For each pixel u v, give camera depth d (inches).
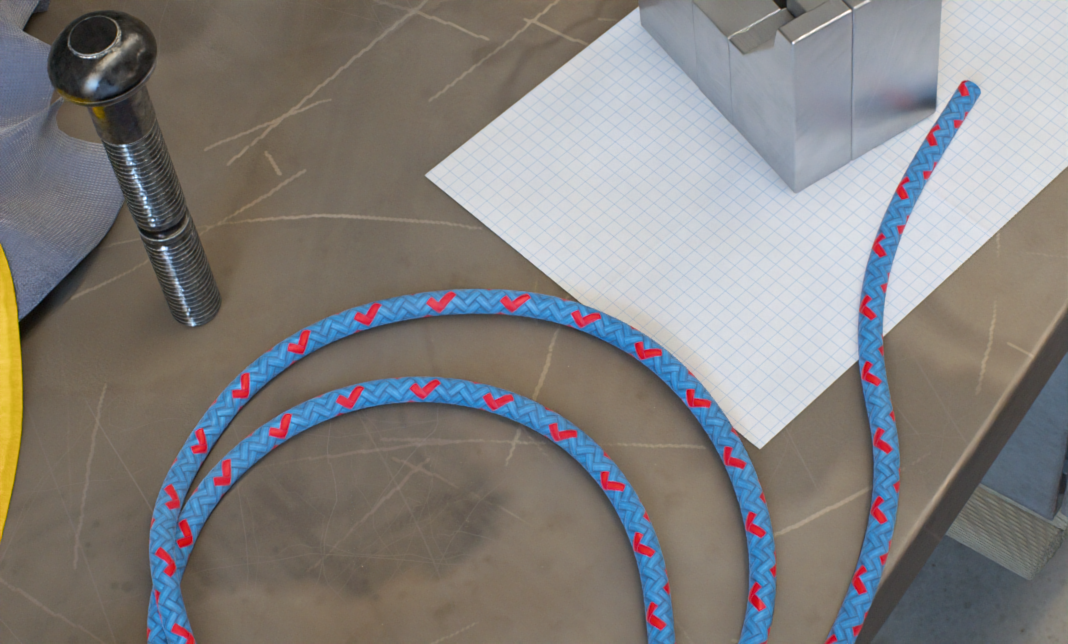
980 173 31.80
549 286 31.46
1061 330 30.82
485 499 29.67
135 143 28.26
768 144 31.78
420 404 30.59
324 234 32.34
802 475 29.41
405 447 30.23
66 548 29.85
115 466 30.50
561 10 34.28
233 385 30.61
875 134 31.92
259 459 30.34
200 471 30.33
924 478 29.20
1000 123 32.26
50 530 30.03
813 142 31.15
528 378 30.65
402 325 31.34
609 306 31.14
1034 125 32.18
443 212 32.35
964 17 33.43
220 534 29.75
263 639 28.82
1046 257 30.93
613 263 31.54
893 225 31.02
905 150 32.15
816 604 28.35
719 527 29.10
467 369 30.83
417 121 33.34
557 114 33.11
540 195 32.32
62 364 31.53
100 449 30.67
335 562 29.36
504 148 32.86
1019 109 32.37
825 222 31.58
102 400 31.12
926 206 31.57
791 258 31.29
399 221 32.34
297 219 32.54
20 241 31.44
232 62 34.35
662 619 28.05
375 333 31.30
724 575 28.71
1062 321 30.43
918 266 31.02
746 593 28.54
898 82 31.30
